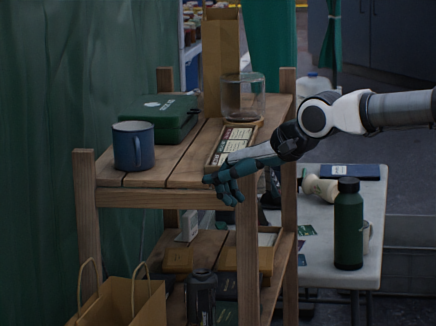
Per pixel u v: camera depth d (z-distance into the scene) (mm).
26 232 2271
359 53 8395
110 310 2111
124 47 2968
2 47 2098
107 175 2137
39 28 2276
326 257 3036
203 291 2001
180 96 2473
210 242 2782
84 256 2146
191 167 2169
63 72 2460
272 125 2448
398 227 4884
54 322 2453
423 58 7835
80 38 2545
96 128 2728
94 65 2714
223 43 2486
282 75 2725
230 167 1939
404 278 4541
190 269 2535
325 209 3409
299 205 3452
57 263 2473
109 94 2828
